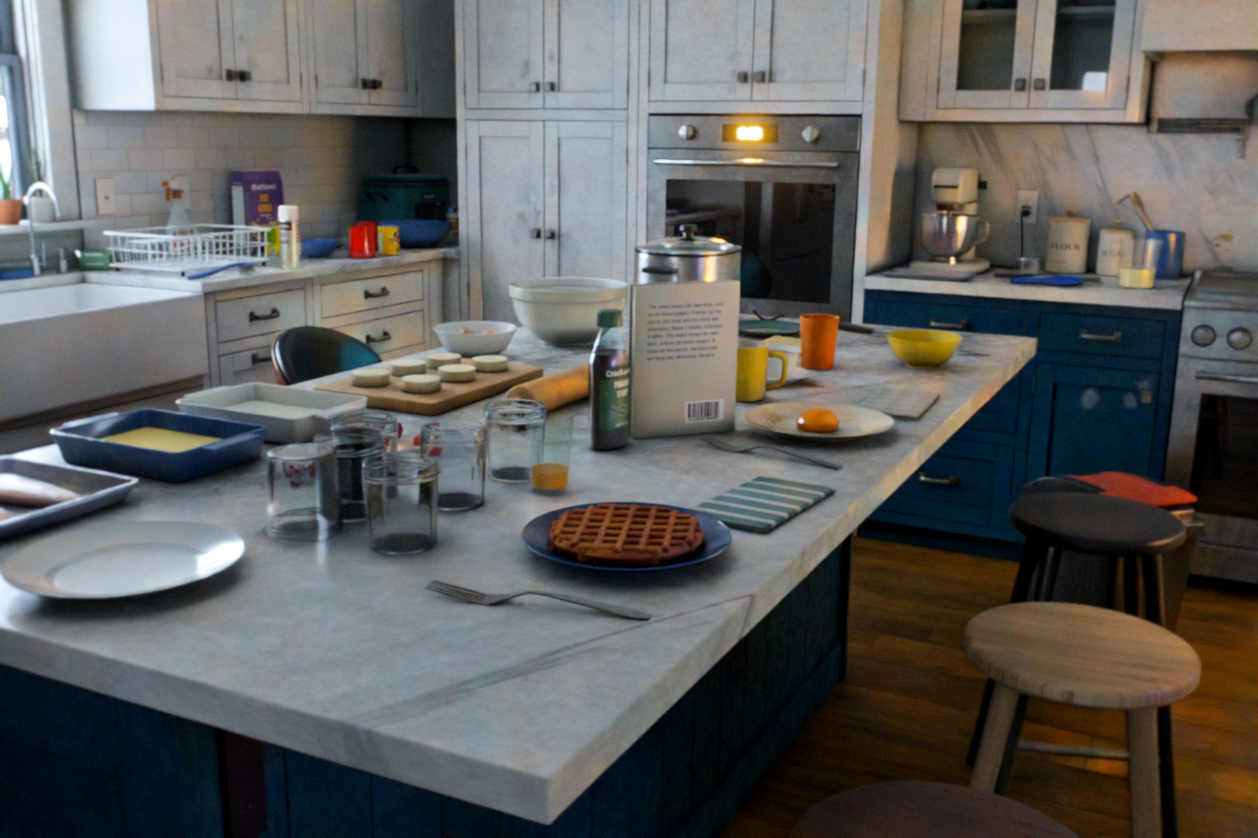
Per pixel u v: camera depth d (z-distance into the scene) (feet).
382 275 14.535
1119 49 12.490
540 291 8.316
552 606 3.886
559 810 2.917
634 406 5.961
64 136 12.698
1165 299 11.807
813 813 4.362
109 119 13.218
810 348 7.830
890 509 13.573
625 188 14.234
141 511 4.791
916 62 13.410
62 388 10.549
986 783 5.775
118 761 3.702
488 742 3.017
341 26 14.740
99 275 12.455
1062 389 12.518
